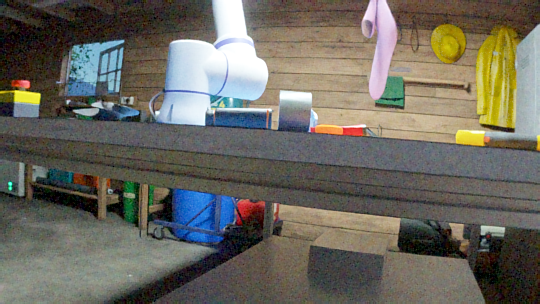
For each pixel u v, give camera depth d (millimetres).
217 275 1626
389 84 2938
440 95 2901
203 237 2937
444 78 2886
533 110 1782
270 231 2391
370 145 374
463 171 344
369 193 395
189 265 2393
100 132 492
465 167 343
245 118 717
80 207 3697
